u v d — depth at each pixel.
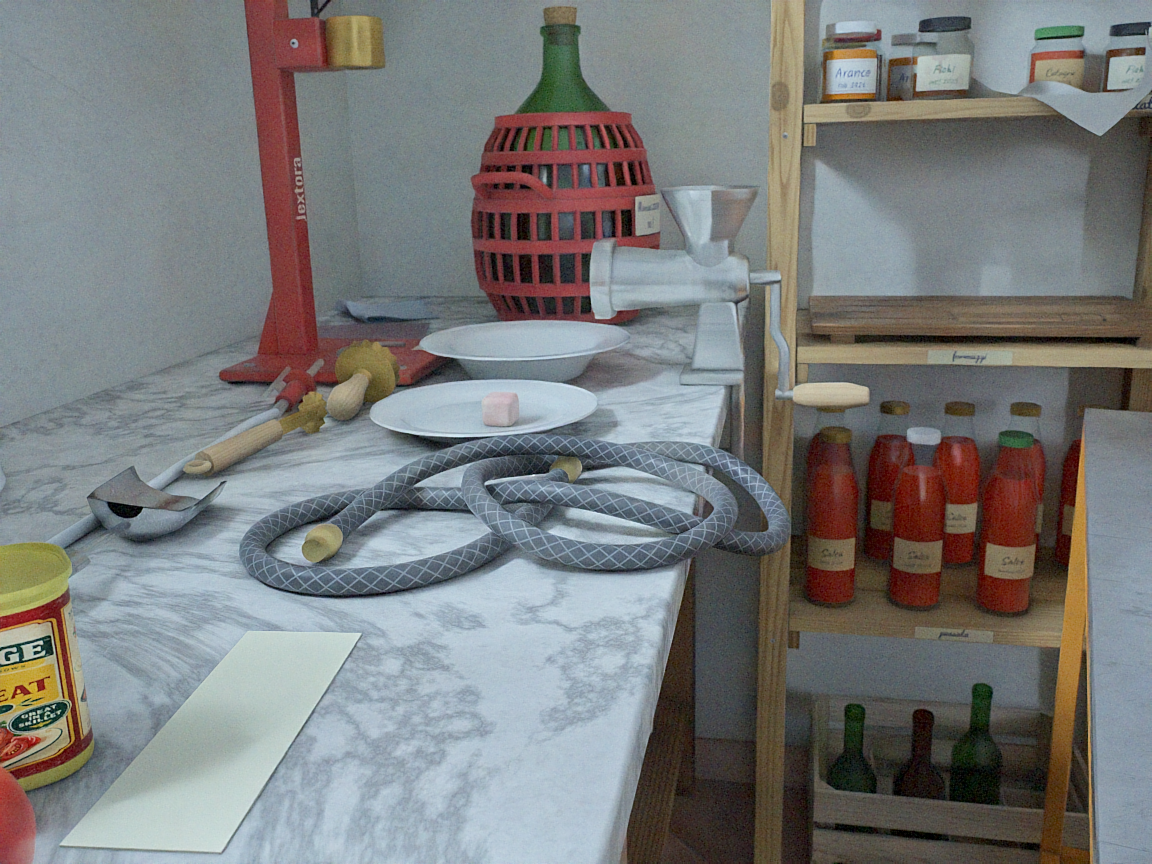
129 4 1.145
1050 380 1.604
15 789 0.329
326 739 0.435
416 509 0.711
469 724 0.443
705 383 1.051
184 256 1.262
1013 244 1.565
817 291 1.640
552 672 0.485
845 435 1.411
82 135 1.075
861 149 1.574
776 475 1.390
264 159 1.130
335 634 0.527
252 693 0.471
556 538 0.596
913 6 1.510
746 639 1.816
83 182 1.078
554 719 0.445
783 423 1.370
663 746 1.657
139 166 1.170
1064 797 1.345
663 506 0.643
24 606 0.388
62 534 0.655
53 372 1.041
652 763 1.612
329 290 1.664
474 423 0.896
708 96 1.599
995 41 1.500
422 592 0.577
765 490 0.748
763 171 1.611
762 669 1.465
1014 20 1.488
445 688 0.473
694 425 0.905
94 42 1.089
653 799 1.523
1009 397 1.622
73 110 1.060
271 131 1.121
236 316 1.385
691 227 1.017
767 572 1.427
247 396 1.061
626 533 0.656
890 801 1.496
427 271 1.762
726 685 1.846
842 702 1.775
